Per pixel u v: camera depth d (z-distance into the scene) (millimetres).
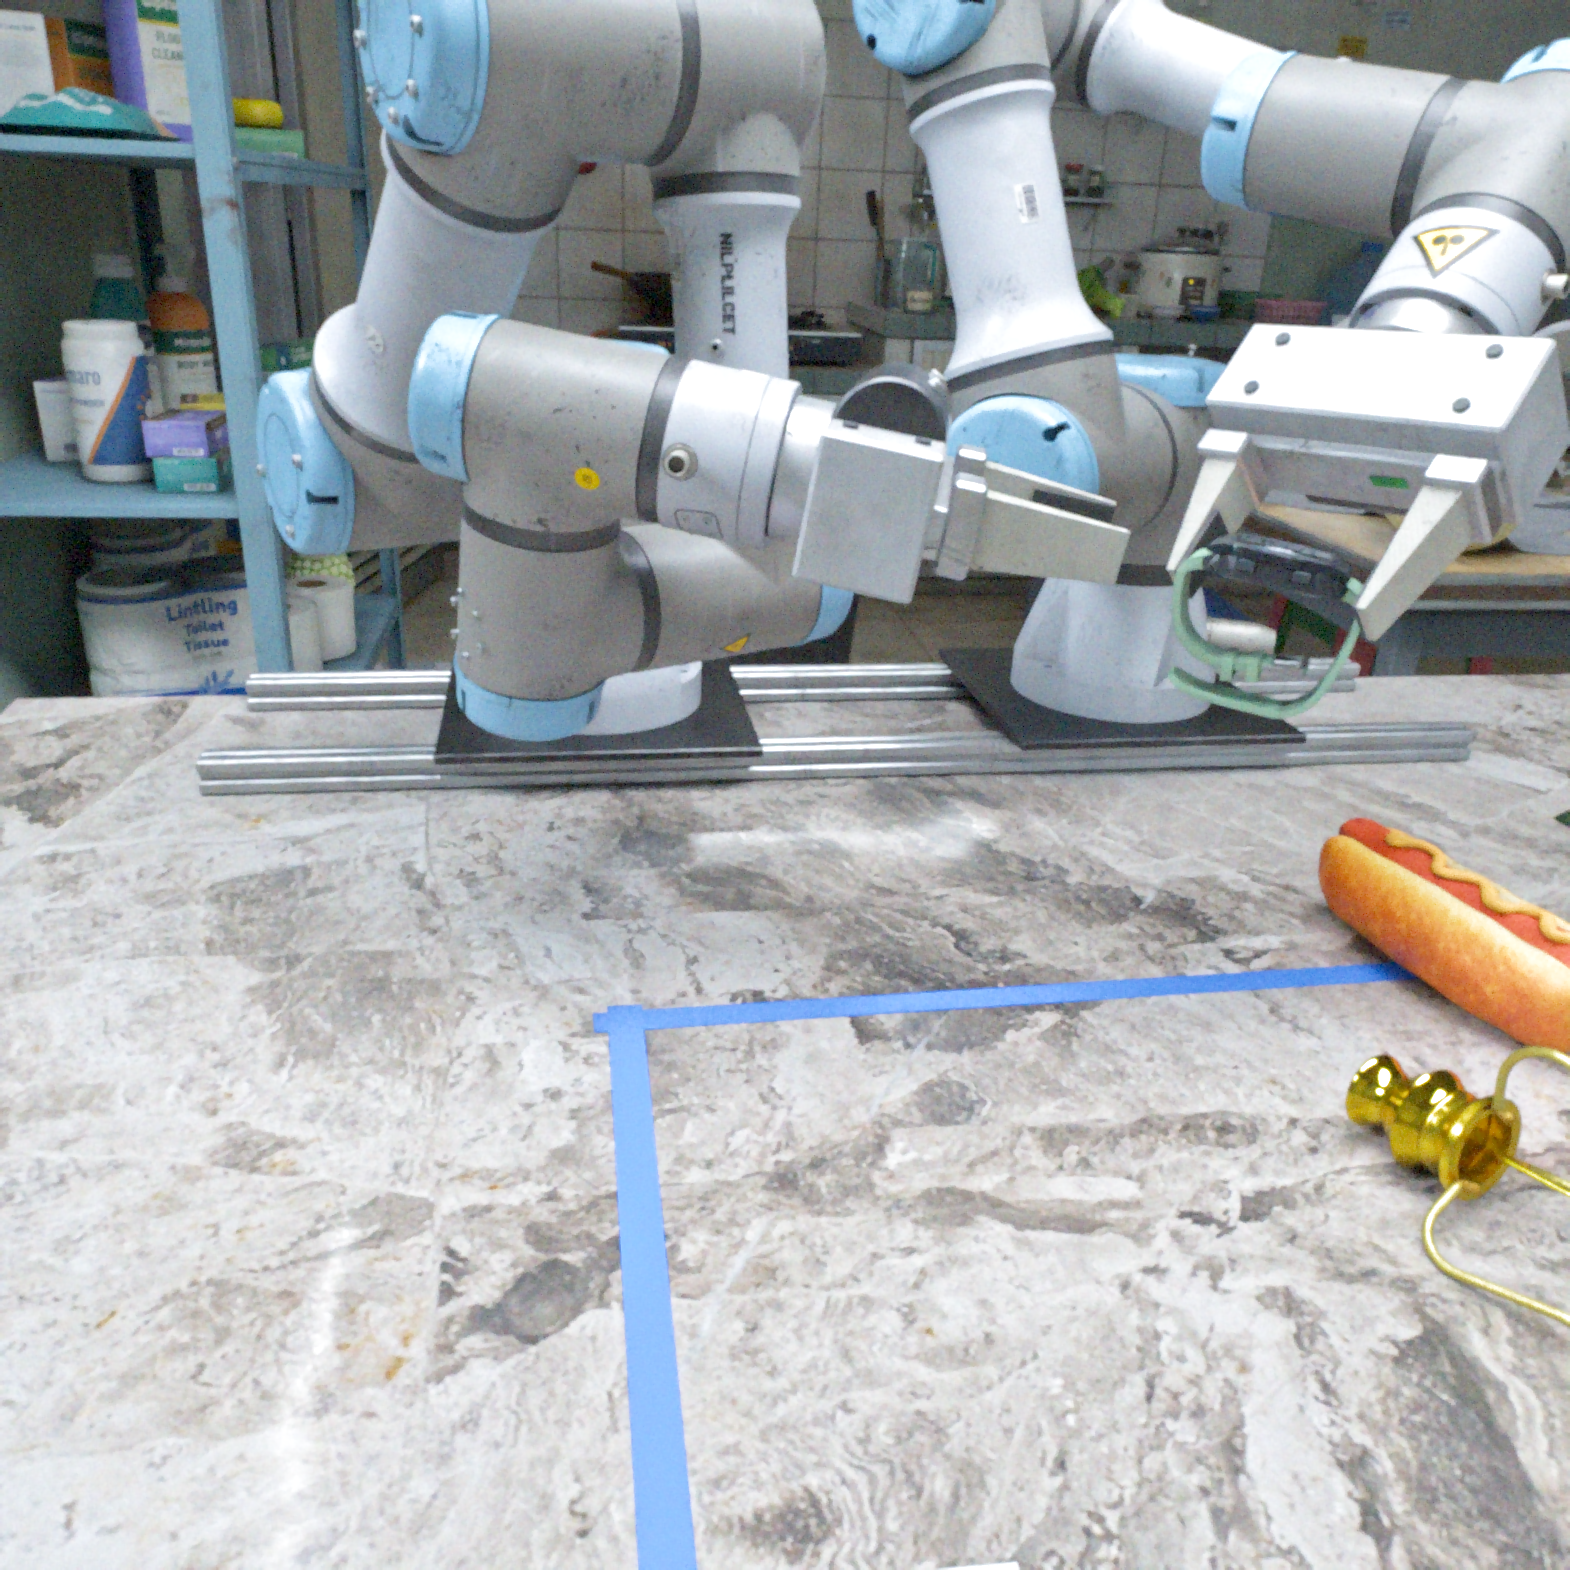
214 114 1163
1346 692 966
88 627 1468
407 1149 460
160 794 721
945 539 463
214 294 1219
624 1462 349
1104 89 717
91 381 1330
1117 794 775
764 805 740
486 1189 443
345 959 573
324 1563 320
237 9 2788
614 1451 352
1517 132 514
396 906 618
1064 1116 492
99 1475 339
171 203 2136
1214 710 838
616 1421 360
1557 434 486
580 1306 398
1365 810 768
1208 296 4046
